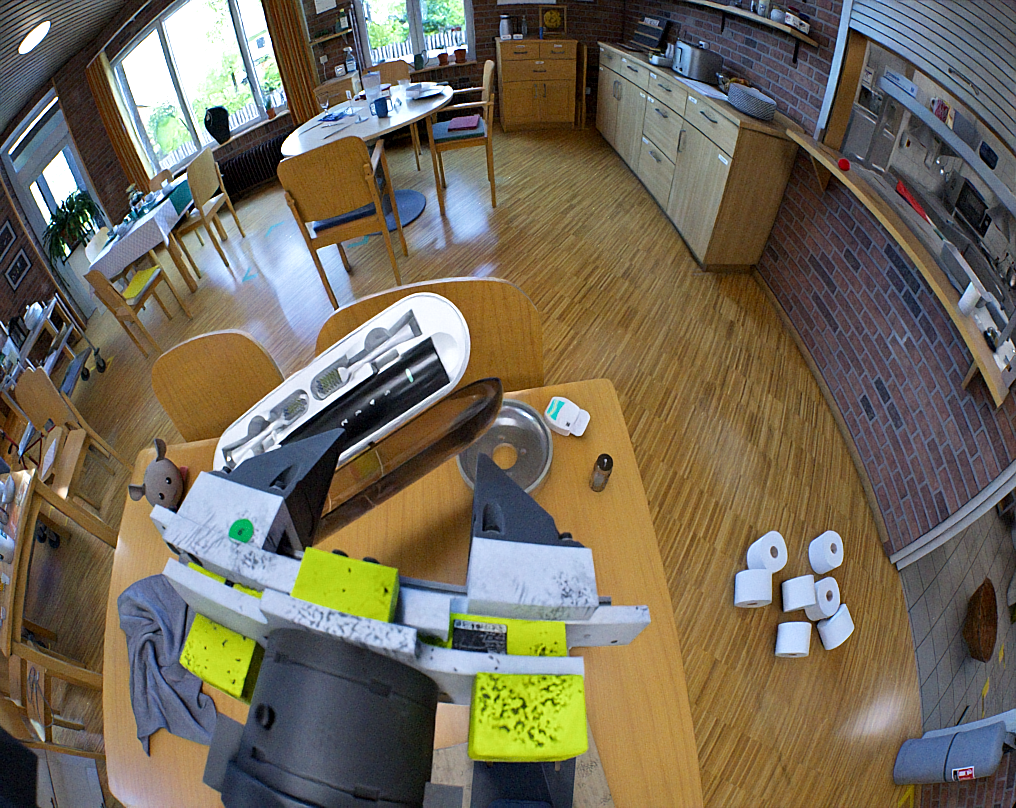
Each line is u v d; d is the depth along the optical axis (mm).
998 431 350
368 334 219
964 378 511
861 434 1164
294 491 120
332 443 158
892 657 695
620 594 454
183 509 94
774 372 1522
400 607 93
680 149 1778
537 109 3010
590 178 2567
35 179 1158
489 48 2805
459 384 727
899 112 1087
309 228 2504
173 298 2335
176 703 328
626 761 332
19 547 414
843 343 1247
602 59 2460
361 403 206
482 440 583
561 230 2173
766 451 1311
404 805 57
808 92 1031
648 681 386
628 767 327
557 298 1841
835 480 1187
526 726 72
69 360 2270
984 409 425
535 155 2839
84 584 1008
